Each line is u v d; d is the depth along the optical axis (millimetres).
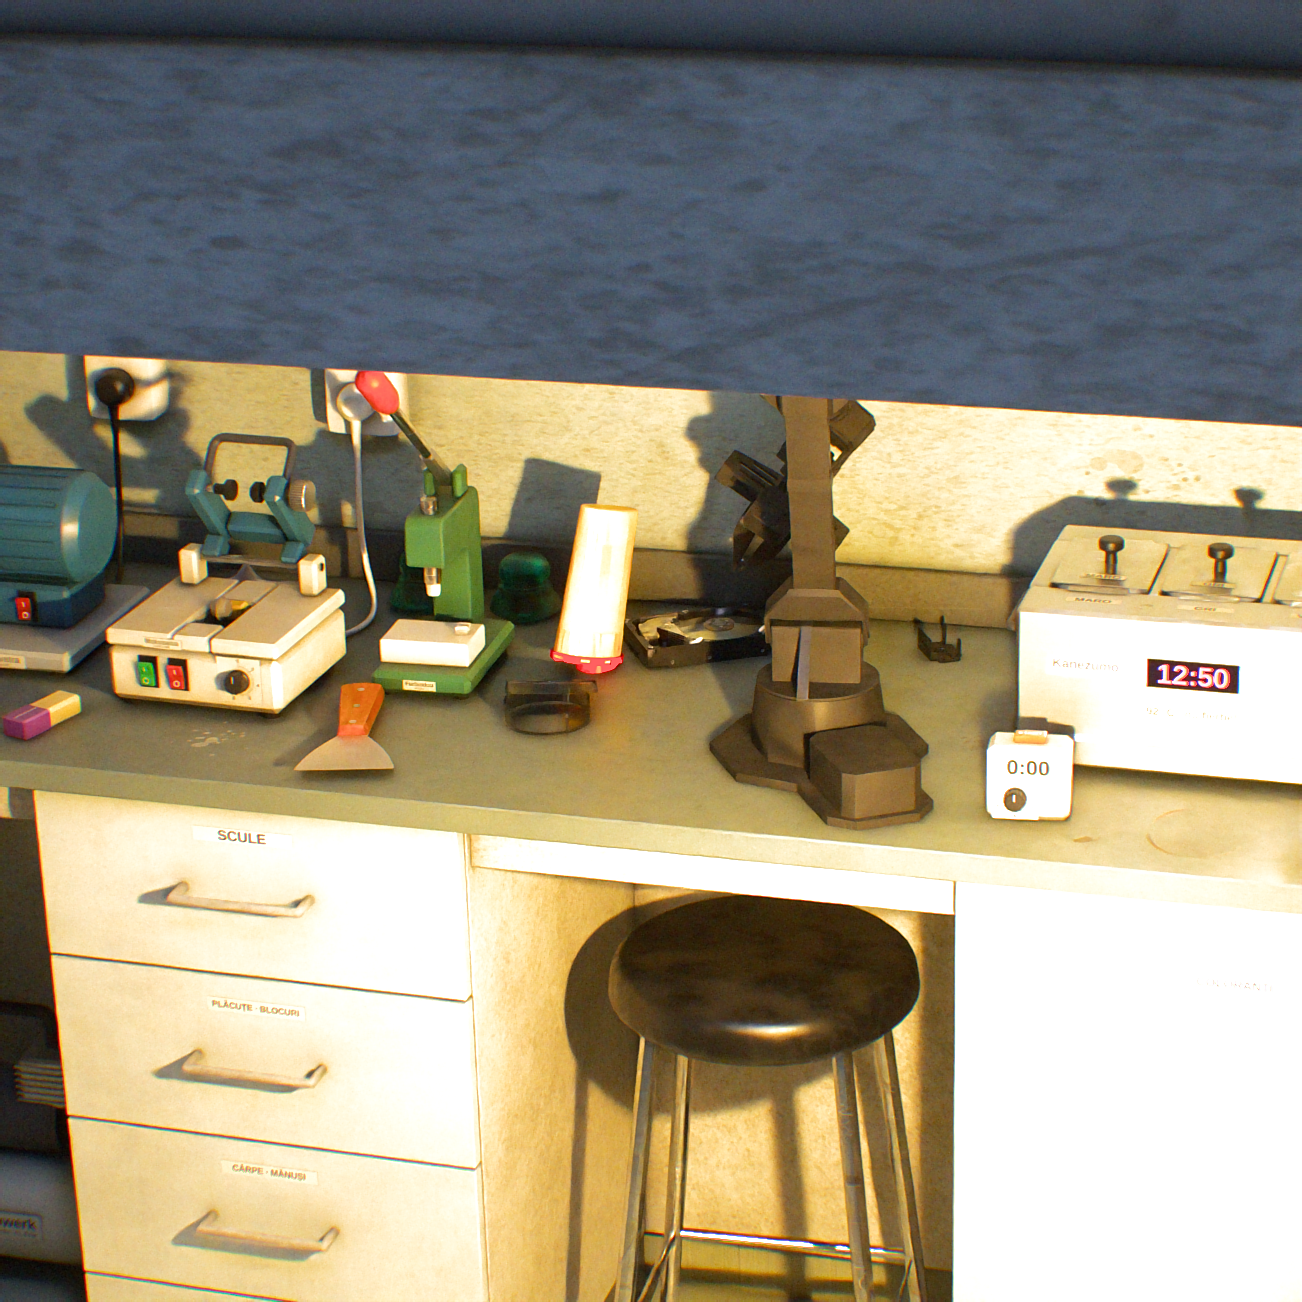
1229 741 3327
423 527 3592
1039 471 3710
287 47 636
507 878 3556
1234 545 3495
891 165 608
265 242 649
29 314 670
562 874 3413
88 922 3567
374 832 3424
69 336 669
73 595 3768
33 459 4074
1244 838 3232
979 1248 3392
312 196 643
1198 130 590
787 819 3306
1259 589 3358
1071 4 600
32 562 3743
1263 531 3660
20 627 3781
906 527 3779
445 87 627
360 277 646
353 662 3734
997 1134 3340
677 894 3993
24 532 3727
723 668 3686
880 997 3503
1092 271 604
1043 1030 3284
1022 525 3738
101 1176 3682
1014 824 3279
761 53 615
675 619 3762
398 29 639
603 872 3399
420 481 3933
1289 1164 3259
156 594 3698
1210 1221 3305
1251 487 3646
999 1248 3385
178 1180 3653
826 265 618
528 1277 3734
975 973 3284
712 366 632
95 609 3828
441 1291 3603
